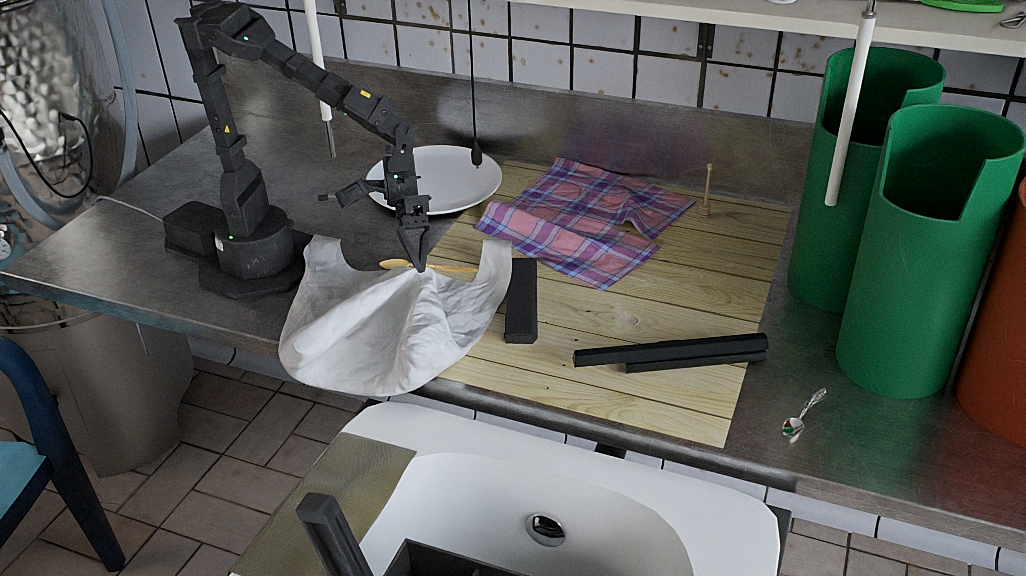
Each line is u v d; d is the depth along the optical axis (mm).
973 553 2068
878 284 1250
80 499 1923
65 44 1827
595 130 1827
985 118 1206
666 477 1256
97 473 2313
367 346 1430
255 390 2571
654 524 1217
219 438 2425
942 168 1272
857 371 1338
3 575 2095
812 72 1623
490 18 1795
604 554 1291
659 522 1208
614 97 1784
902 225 1184
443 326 1356
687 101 1739
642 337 1448
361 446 1316
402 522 1332
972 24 1298
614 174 1858
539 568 1348
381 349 1423
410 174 1426
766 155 1723
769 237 1665
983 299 1244
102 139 1968
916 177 1287
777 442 1263
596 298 1533
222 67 1454
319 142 2014
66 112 1865
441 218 1750
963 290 1215
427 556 1194
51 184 1894
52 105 1835
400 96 1955
